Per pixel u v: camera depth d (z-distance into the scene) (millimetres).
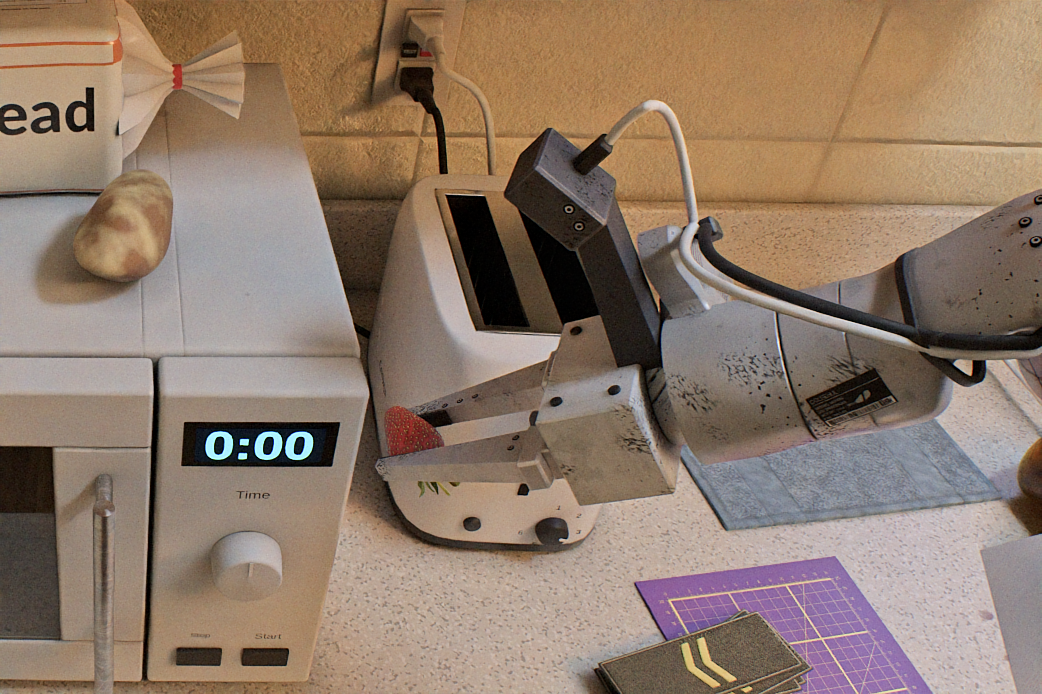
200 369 585
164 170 742
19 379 582
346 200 1051
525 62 960
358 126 1007
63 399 577
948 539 818
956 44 924
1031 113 961
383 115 999
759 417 466
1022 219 395
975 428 914
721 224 1033
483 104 877
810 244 1042
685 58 950
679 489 875
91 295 635
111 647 642
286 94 827
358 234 1057
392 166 1032
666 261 495
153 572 665
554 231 486
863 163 1005
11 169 699
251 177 733
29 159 695
